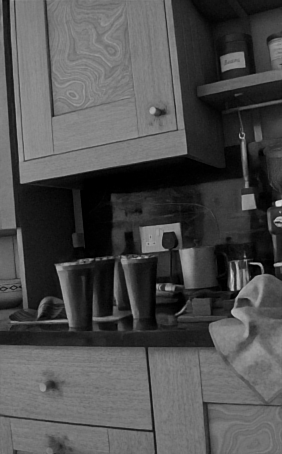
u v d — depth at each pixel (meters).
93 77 1.409
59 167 1.455
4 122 1.572
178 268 1.644
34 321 1.271
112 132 1.376
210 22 1.589
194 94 1.374
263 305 0.957
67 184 1.707
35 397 1.156
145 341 1.010
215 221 1.586
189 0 1.425
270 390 0.881
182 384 0.992
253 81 1.307
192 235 1.620
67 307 1.137
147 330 1.000
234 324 0.947
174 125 1.294
